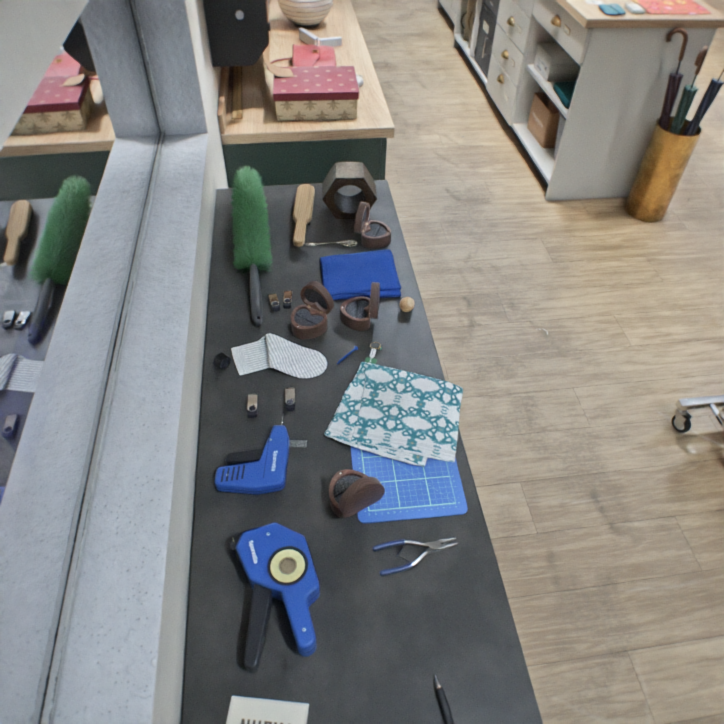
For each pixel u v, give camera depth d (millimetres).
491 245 2920
